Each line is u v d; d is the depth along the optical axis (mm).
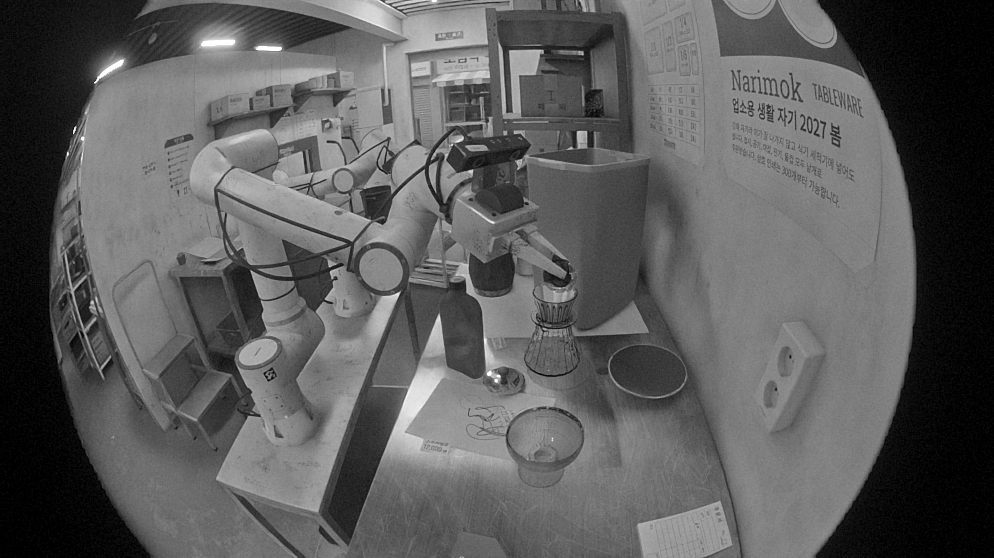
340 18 2531
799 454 269
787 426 313
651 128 939
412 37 4080
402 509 487
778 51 272
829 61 160
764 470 344
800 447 272
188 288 1851
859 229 198
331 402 826
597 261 813
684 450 534
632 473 516
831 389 237
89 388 1436
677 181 791
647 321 912
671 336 853
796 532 188
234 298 1697
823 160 252
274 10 2360
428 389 748
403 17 3907
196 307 1927
